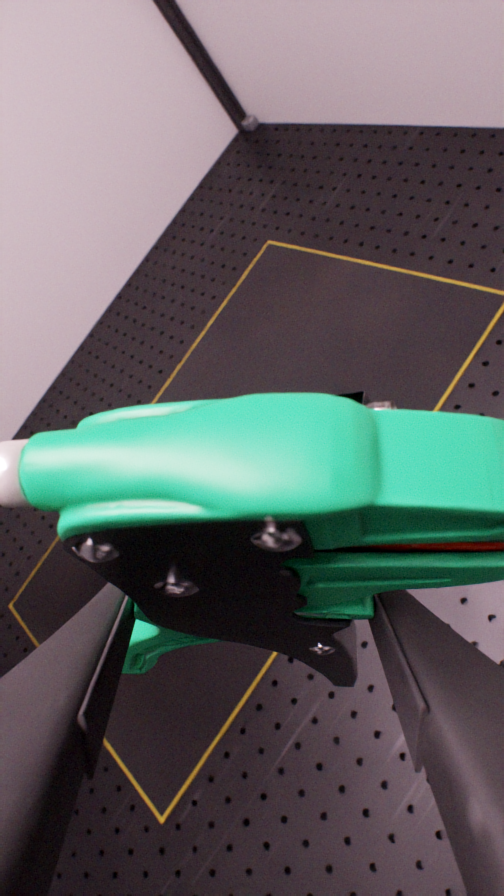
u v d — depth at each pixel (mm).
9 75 751
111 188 897
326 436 73
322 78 796
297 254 777
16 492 81
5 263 839
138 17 825
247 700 545
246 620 126
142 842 536
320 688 514
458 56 638
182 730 563
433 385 585
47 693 98
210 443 75
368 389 623
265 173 902
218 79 923
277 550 79
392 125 795
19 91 766
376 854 436
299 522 74
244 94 931
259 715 532
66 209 865
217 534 79
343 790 477
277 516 73
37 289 883
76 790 91
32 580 770
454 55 640
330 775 478
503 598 469
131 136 886
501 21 572
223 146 993
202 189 977
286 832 476
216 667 574
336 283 716
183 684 585
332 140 850
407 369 609
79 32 784
